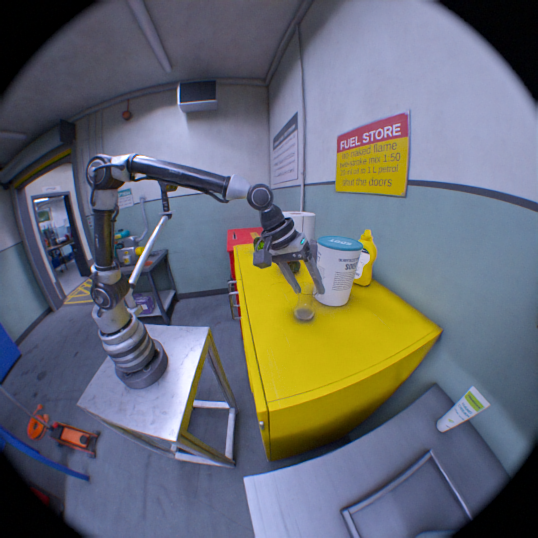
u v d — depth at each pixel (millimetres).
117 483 351
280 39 663
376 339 324
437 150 249
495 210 154
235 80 1220
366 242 486
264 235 295
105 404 281
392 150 382
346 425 486
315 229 999
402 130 321
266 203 265
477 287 218
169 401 340
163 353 440
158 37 421
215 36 579
